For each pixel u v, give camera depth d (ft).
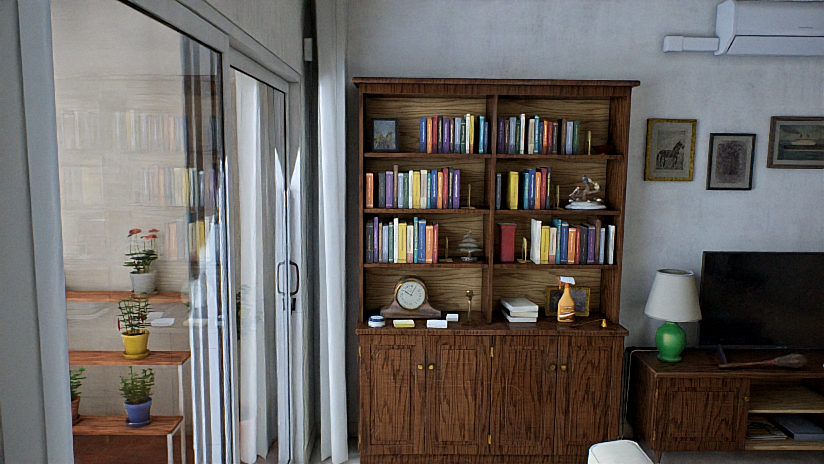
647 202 12.531
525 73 12.171
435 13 12.002
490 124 11.563
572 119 12.217
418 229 11.653
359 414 11.601
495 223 12.457
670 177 12.406
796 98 12.311
